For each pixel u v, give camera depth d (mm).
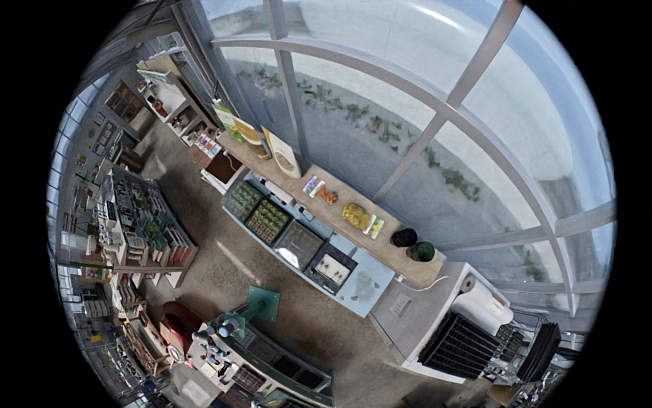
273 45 392
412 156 545
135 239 1027
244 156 905
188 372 1497
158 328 1669
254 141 726
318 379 1491
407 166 609
